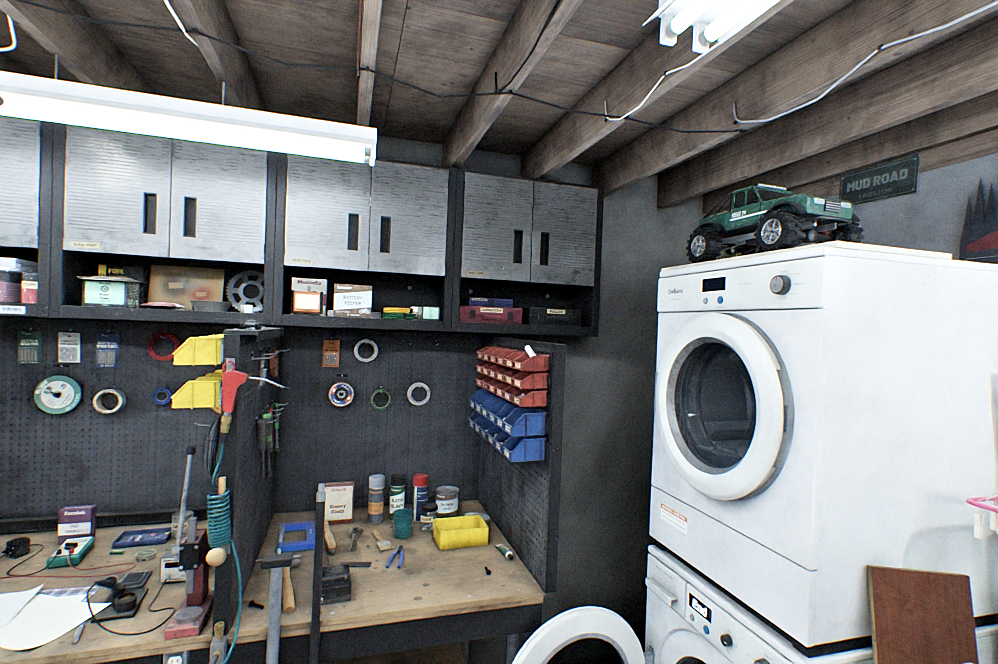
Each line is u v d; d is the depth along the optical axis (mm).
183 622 1456
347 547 2033
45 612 1524
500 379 1955
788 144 2067
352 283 2432
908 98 1630
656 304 2955
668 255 2971
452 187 2258
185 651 1439
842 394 1278
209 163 1979
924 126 1877
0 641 1389
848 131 1821
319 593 1524
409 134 2455
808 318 1285
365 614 1577
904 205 1970
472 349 2619
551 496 1738
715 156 2479
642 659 1837
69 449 2127
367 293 2186
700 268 1678
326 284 2274
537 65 1763
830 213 1475
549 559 1741
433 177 2232
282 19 1556
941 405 1380
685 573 1703
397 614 1604
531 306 2700
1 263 1842
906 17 1238
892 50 1267
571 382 2809
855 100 1801
